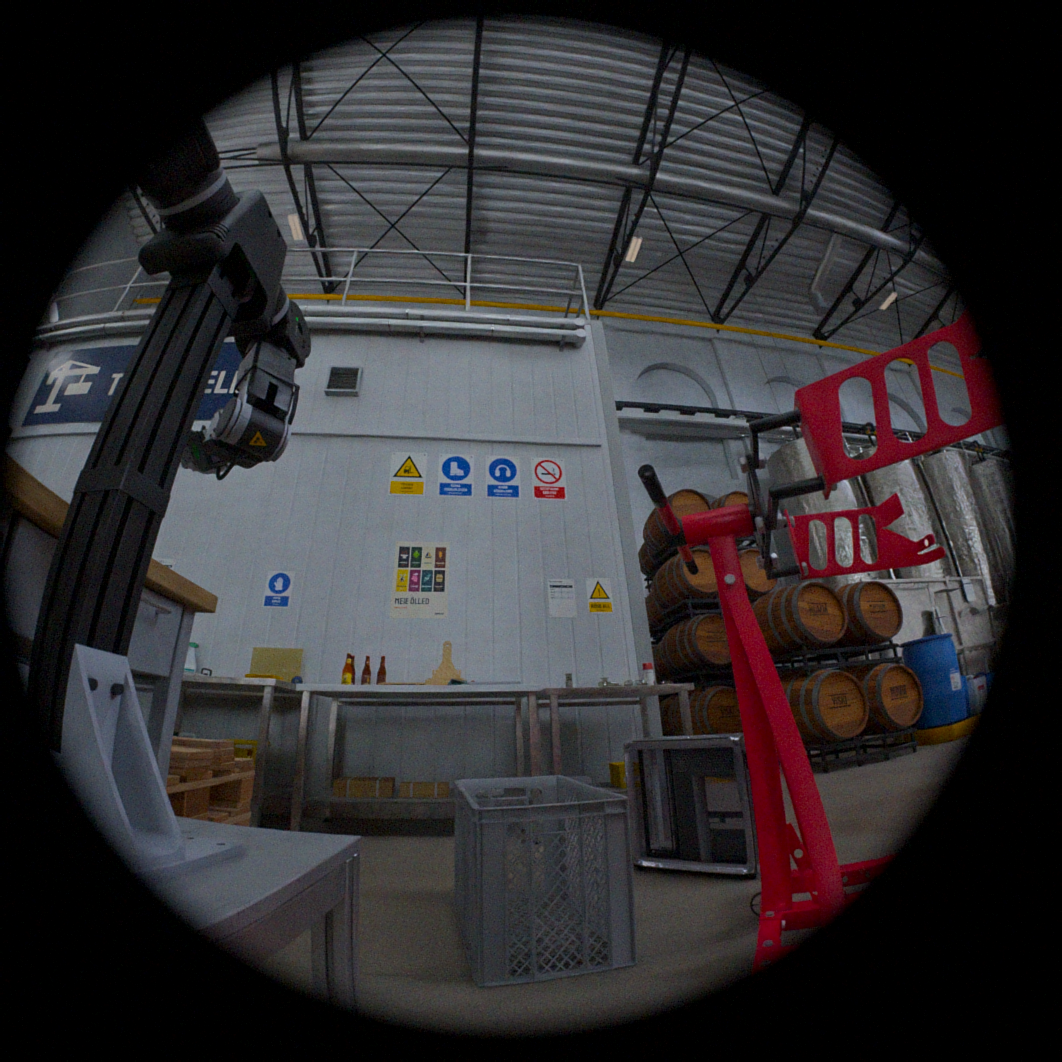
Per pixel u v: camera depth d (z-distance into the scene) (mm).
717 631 4986
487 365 4250
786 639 3923
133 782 311
